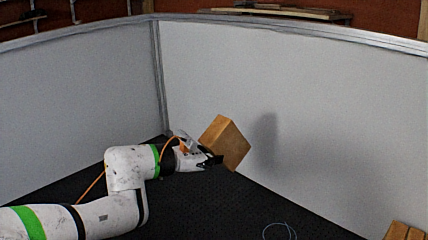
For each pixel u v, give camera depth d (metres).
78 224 0.430
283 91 1.000
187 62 1.368
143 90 1.553
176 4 2.239
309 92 0.918
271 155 1.158
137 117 1.578
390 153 0.758
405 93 0.670
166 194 1.224
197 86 1.375
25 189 1.159
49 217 0.377
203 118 1.430
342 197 0.948
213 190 1.248
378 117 0.757
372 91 0.747
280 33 0.921
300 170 1.064
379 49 0.688
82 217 0.456
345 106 0.833
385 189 0.803
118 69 1.392
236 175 1.348
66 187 1.245
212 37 1.176
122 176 0.640
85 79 1.269
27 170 1.150
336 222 1.004
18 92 1.030
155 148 0.724
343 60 0.786
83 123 1.329
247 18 0.954
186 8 2.162
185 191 1.244
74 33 1.118
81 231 0.430
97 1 2.208
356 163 0.864
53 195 1.186
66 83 1.200
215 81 1.262
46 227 0.357
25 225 0.323
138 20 1.343
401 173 0.744
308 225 1.018
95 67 1.290
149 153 0.701
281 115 1.046
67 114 1.248
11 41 0.913
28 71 1.041
